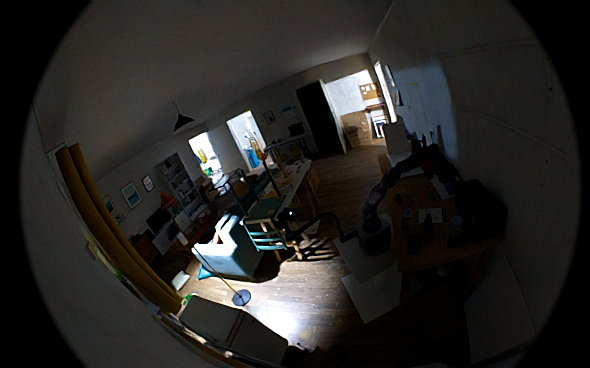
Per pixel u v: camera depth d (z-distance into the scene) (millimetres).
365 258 1183
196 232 2995
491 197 660
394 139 1913
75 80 301
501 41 233
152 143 3749
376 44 2600
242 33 1186
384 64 2815
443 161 595
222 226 2000
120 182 3061
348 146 5285
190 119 2189
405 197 1330
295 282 1949
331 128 7131
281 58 2603
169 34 649
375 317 1222
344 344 1107
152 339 153
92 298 82
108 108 860
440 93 1165
